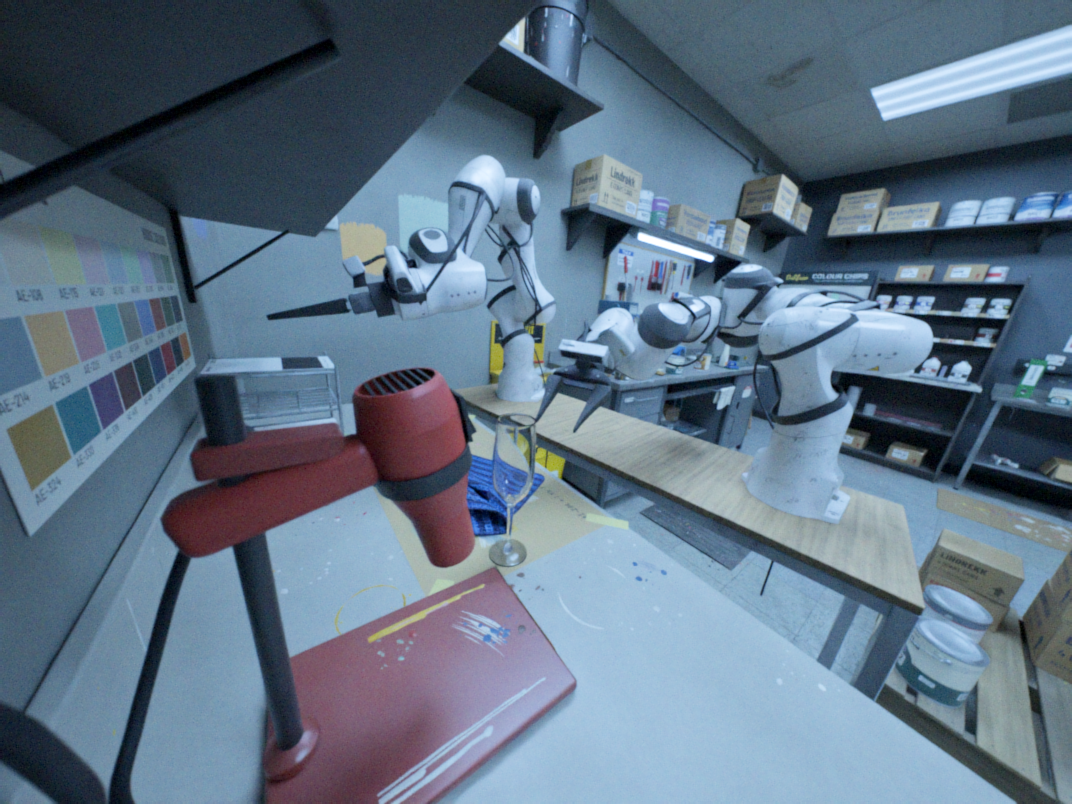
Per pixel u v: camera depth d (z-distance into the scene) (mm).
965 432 3175
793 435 637
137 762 257
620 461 805
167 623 191
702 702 331
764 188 3006
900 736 318
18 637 210
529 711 298
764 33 1953
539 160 1854
